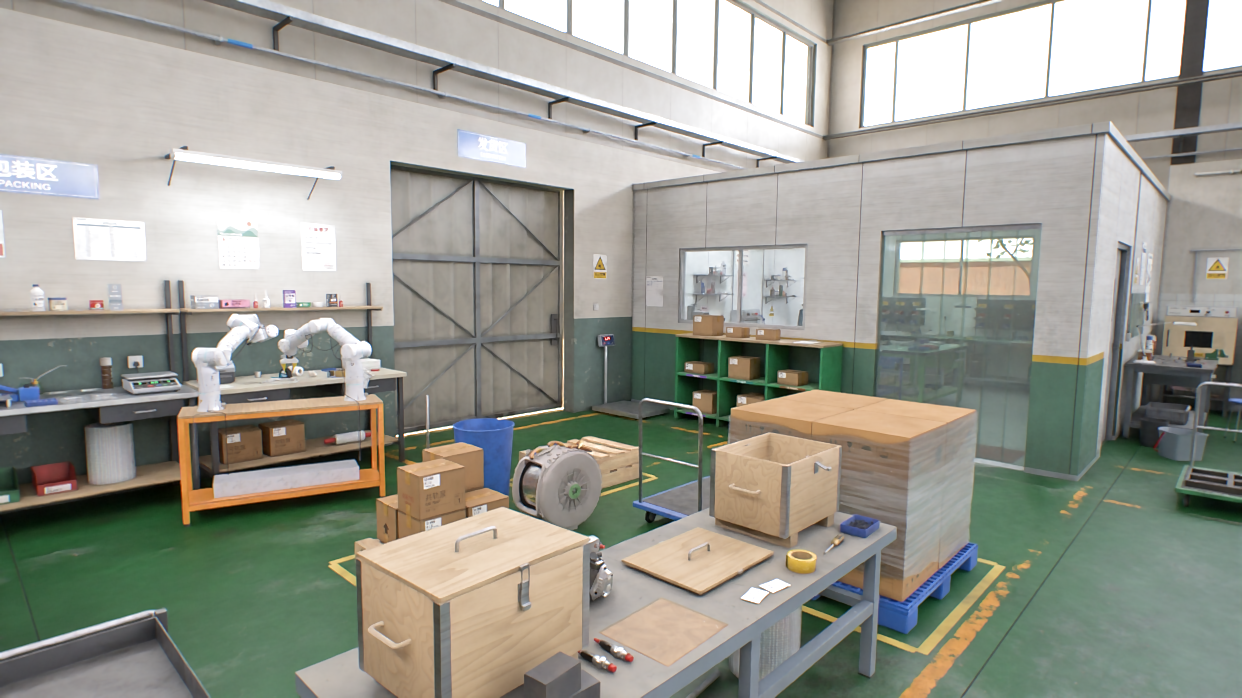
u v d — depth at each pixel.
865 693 2.636
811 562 2.348
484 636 1.496
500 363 7.879
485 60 7.041
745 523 2.663
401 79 6.378
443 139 6.752
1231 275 8.900
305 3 5.697
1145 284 8.122
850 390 6.940
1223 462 6.290
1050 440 5.716
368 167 6.208
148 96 4.948
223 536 4.180
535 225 8.103
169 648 1.429
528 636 1.602
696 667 1.800
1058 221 5.573
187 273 5.216
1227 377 8.549
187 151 4.703
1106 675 2.779
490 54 7.081
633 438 6.996
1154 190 8.088
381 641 1.574
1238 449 6.820
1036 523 4.584
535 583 1.607
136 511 4.613
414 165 6.612
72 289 4.714
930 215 6.278
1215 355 7.653
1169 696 2.640
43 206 4.568
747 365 7.362
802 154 12.033
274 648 2.910
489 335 7.721
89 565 3.733
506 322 7.891
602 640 1.856
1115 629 3.158
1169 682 2.735
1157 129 9.333
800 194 7.191
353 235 6.154
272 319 5.697
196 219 5.233
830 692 2.640
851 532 2.723
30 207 4.520
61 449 4.737
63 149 4.621
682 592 2.195
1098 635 3.102
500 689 1.545
